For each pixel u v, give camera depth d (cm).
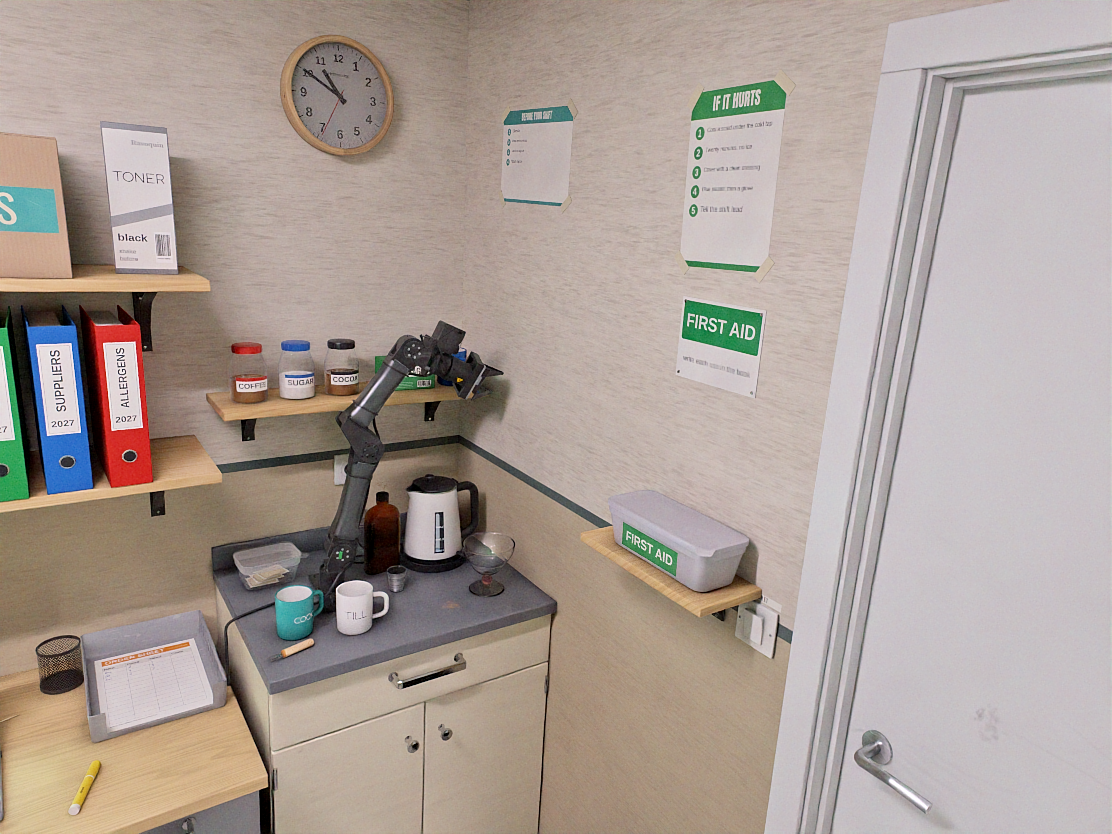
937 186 106.7
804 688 128.0
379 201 198.8
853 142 112.3
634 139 151.5
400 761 179.2
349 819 175.2
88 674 179.2
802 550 127.1
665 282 148.0
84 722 164.2
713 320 138.2
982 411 106.5
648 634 163.1
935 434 112.4
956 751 114.9
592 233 165.6
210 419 189.2
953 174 106.8
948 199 107.6
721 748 148.0
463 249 215.1
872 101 109.3
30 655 180.6
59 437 145.7
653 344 152.6
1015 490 104.0
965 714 113.1
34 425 169.6
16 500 144.3
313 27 180.6
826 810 133.0
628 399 160.9
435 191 206.5
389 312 207.7
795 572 128.7
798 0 117.8
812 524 123.3
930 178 106.6
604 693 179.0
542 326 185.5
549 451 188.4
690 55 137.1
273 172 183.3
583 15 161.0
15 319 163.1
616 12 152.3
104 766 152.4
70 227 164.4
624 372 161.1
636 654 167.3
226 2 170.0
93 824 138.9
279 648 165.4
